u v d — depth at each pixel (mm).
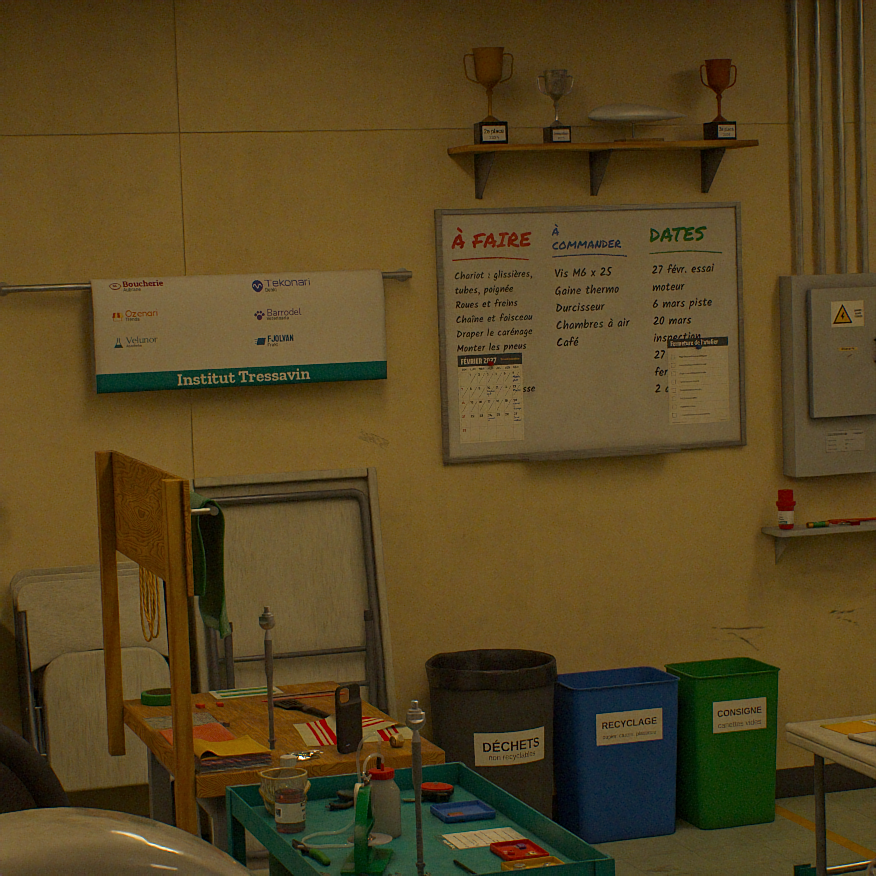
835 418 7451
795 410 7404
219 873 1966
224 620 4566
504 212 7123
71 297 6737
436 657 7083
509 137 7133
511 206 7150
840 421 7458
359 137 6981
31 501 6739
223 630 4560
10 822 1999
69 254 6727
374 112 6991
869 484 7610
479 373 7137
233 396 6910
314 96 6928
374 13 6971
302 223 6942
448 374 7106
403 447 7090
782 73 7413
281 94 6896
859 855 6838
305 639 6916
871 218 7548
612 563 7337
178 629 4451
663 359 7331
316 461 7005
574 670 7319
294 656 6860
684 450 7390
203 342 6769
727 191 7379
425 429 7109
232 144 6859
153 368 6726
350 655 6953
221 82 6836
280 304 6833
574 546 7291
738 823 7223
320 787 4409
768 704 7214
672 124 7303
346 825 4203
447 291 7087
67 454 6763
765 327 7453
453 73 7062
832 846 6951
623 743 7069
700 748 7165
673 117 7192
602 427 7280
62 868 1915
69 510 6776
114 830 1979
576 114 7198
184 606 4452
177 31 6785
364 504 6990
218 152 6847
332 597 6957
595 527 7310
